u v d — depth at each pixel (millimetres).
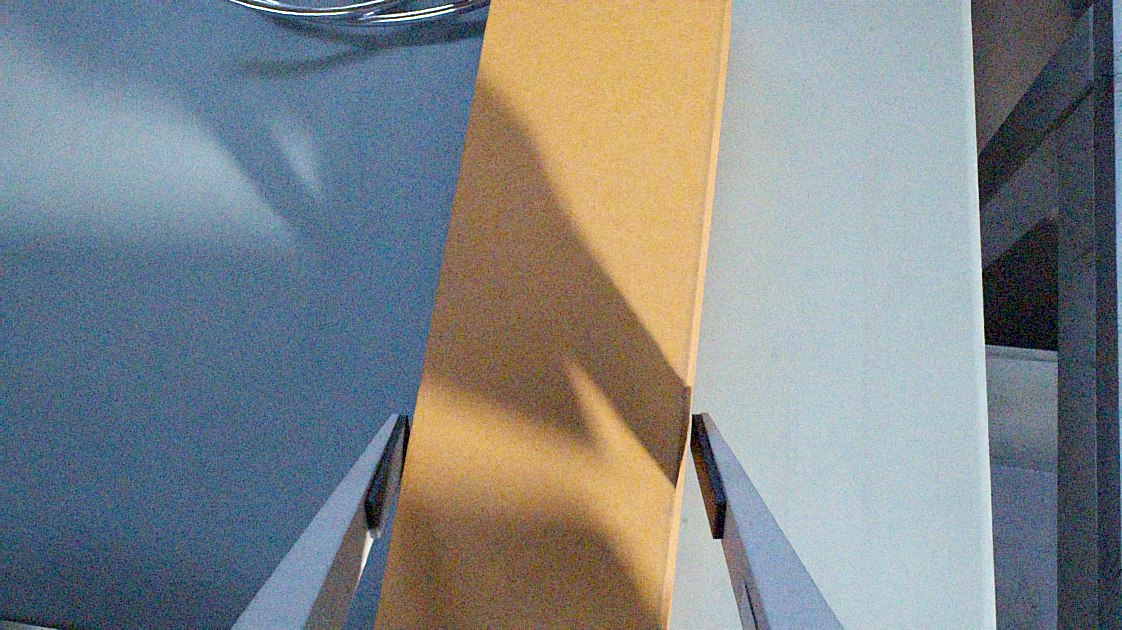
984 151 347
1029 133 292
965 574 159
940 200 180
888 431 170
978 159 355
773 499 172
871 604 162
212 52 248
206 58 248
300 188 225
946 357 171
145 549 207
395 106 225
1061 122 267
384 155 221
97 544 211
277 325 215
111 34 261
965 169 180
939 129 184
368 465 149
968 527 161
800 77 196
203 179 235
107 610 205
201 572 201
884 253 180
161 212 236
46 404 227
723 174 195
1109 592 199
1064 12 963
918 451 167
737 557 129
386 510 149
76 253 240
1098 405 215
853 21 197
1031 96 294
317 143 228
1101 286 221
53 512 217
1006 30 975
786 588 115
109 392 223
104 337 229
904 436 169
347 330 209
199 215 232
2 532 219
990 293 899
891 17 195
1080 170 246
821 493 170
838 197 186
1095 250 227
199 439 212
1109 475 205
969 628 156
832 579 165
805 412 175
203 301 223
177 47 252
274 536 199
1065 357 244
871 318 177
